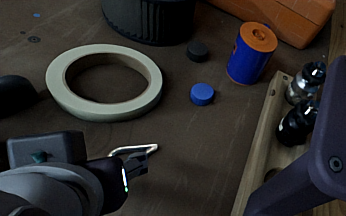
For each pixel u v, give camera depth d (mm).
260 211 166
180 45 385
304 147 381
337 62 93
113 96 299
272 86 408
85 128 268
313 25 488
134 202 262
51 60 281
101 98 291
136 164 195
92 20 328
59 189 98
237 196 313
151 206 268
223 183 322
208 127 347
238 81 406
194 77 372
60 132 128
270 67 473
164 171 291
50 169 111
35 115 251
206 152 329
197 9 440
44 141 124
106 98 294
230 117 374
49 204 88
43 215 72
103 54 297
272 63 482
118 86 307
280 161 345
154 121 311
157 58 354
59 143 127
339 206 409
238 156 351
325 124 73
